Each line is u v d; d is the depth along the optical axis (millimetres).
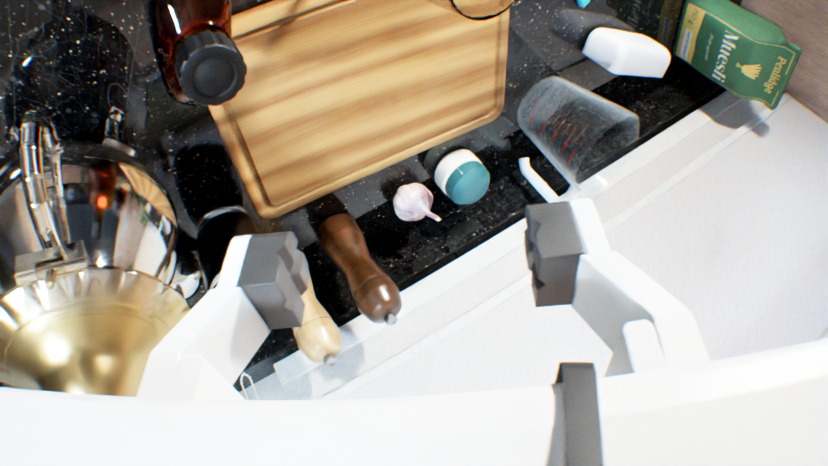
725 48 647
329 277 710
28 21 302
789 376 58
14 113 341
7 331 227
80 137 390
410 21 462
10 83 324
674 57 770
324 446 66
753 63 618
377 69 484
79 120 379
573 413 61
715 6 647
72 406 77
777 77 615
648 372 66
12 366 238
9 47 306
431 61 510
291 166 517
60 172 277
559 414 63
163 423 72
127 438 71
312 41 427
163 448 69
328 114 494
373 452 64
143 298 267
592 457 55
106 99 381
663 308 79
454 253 702
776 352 62
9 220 259
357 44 452
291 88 451
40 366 236
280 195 538
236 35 387
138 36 360
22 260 222
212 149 474
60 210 269
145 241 309
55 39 323
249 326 107
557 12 568
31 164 219
